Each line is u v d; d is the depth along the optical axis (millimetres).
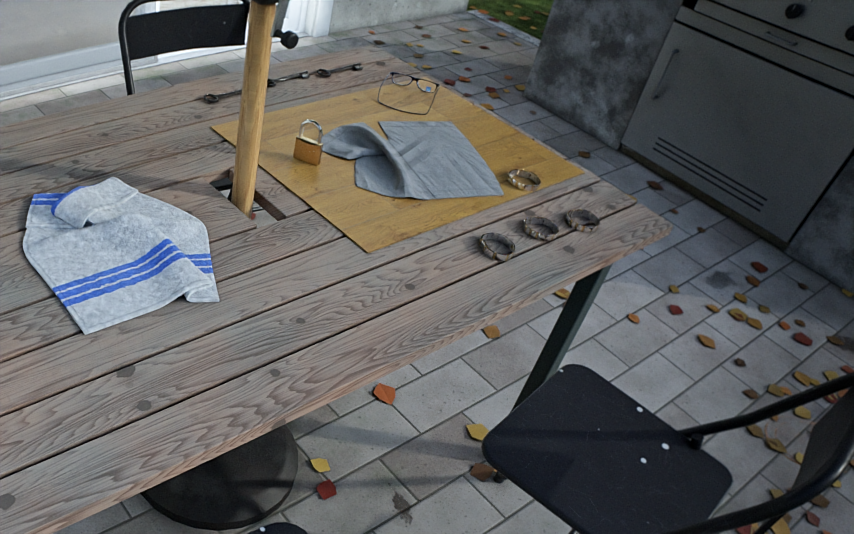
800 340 2214
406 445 1851
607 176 2876
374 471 1791
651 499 1200
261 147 1382
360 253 1170
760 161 2521
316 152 1328
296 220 1224
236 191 1250
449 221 1244
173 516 1659
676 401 2000
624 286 2361
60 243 1127
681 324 2241
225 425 914
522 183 1326
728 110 2554
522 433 1294
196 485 1664
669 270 2444
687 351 2152
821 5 2170
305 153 1340
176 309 1057
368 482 1768
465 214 1262
